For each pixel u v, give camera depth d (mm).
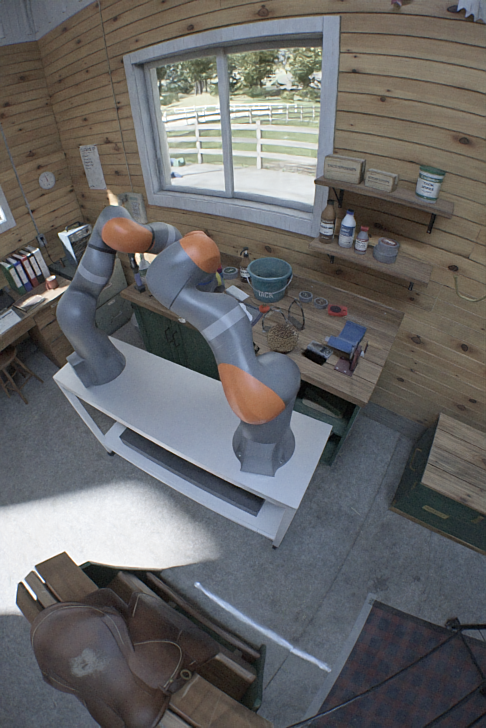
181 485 1716
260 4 843
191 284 813
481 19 501
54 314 2281
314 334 1542
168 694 505
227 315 802
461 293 1240
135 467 2029
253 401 801
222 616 1370
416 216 1164
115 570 1066
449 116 812
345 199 1318
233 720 496
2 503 1807
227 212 1758
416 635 1169
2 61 1393
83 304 1158
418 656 1085
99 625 610
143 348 2848
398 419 2011
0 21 1170
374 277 1494
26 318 2083
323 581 1466
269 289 1649
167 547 1652
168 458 1733
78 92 1693
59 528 1713
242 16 916
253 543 1655
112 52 1337
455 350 1434
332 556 1561
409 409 1892
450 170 947
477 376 1427
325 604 1375
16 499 1837
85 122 1873
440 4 539
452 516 1357
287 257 1750
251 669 874
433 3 548
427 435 1695
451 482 1319
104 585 1037
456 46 618
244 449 1057
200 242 780
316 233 1517
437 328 1434
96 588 774
